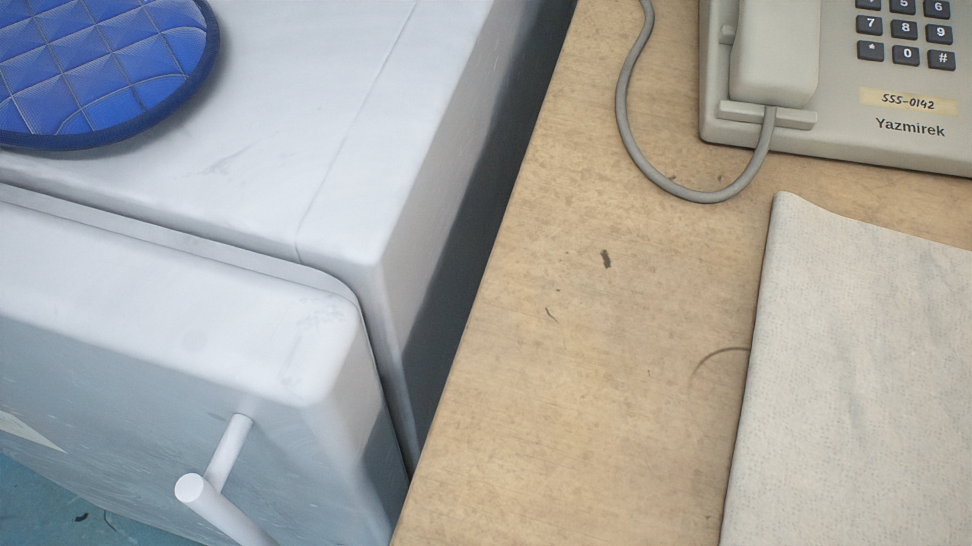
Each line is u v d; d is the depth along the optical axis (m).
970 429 0.358
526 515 0.341
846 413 0.362
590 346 0.386
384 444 0.415
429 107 0.353
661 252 0.417
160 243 0.331
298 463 0.374
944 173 0.441
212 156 0.337
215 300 0.302
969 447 0.354
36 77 0.325
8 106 0.319
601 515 0.341
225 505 0.317
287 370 0.286
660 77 0.490
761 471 0.342
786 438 0.354
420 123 0.348
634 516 0.341
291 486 0.433
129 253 0.314
